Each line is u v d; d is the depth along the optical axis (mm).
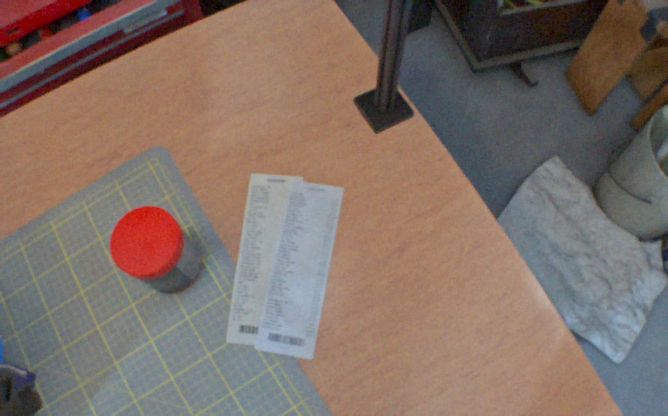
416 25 1613
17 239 571
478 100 1546
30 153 618
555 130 1514
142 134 628
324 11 706
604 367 1255
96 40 775
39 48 744
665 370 1250
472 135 1500
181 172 609
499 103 1545
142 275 462
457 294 560
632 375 1246
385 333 543
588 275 1338
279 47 680
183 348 530
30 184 602
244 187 603
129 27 823
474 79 1576
